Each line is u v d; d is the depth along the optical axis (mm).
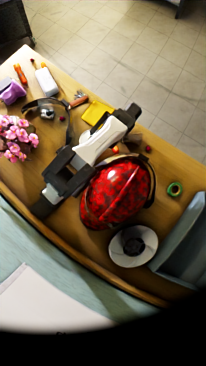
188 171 653
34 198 707
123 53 2153
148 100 1770
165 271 375
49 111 910
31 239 454
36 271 283
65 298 203
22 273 242
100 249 519
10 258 286
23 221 561
